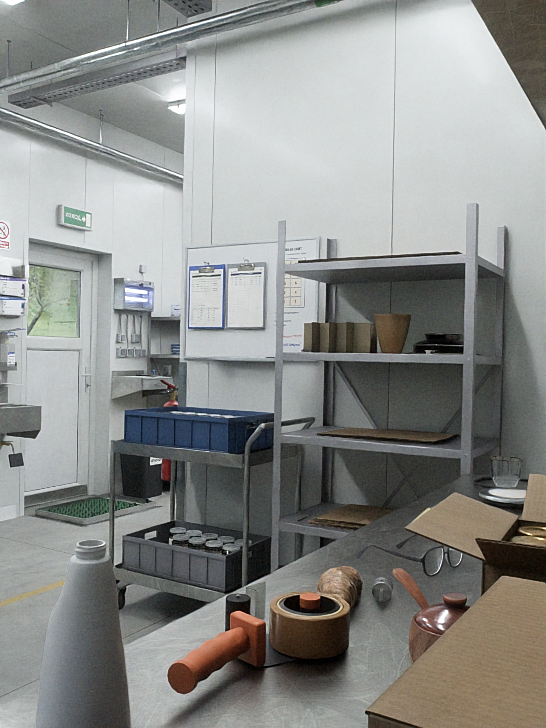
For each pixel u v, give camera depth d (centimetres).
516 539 103.3
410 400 308.0
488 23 26.7
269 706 70.7
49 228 535.6
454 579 113.4
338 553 127.5
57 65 395.0
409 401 308.3
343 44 325.0
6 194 500.3
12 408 465.3
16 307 502.0
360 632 90.6
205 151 366.1
